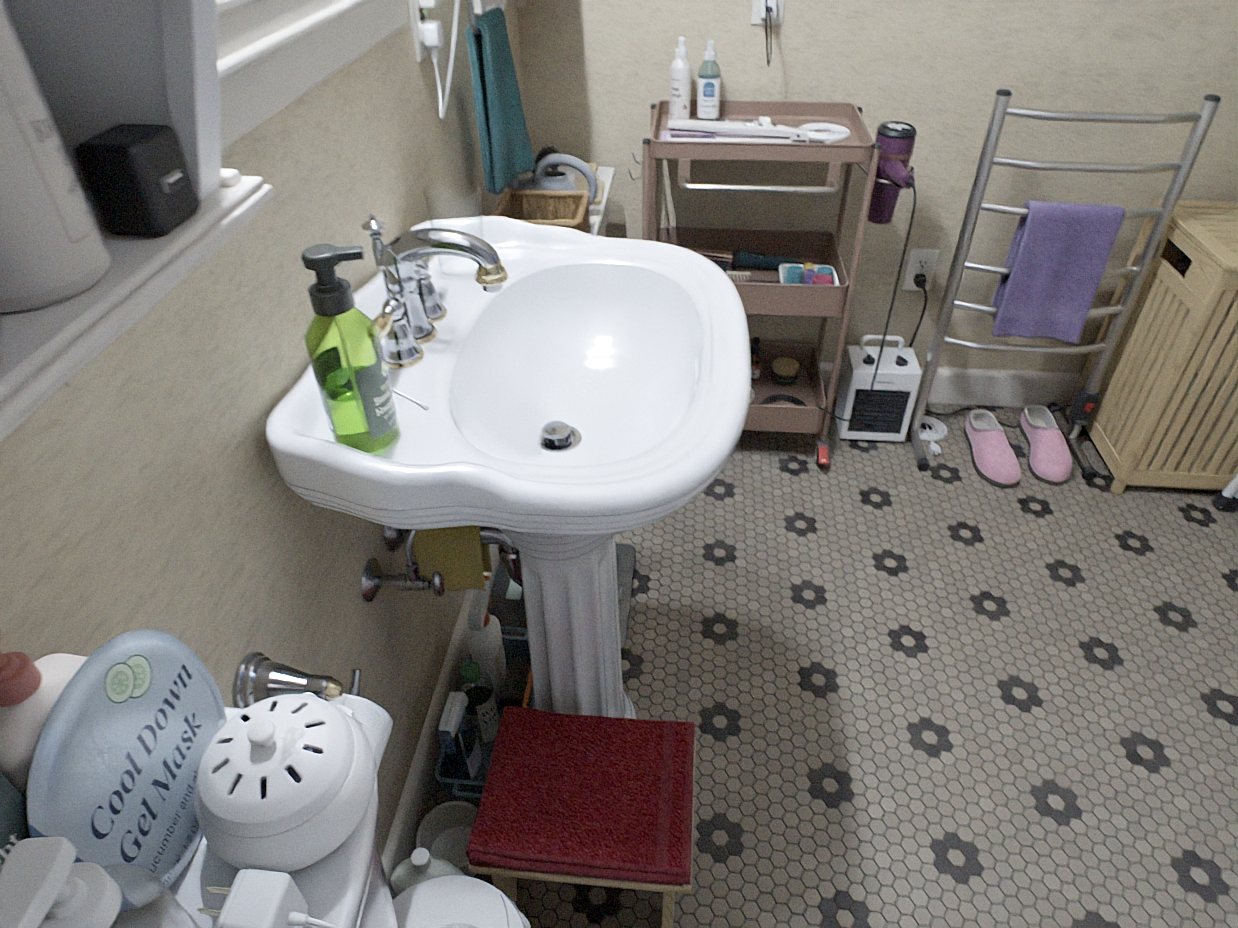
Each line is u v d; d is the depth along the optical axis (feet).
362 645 3.545
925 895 4.073
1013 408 7.396
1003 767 4.616
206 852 1.764
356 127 3.199
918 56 5.723
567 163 5.087
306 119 2.787
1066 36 5.544
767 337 7.281
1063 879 4.118
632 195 6.579
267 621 2.704
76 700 1.506
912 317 7.012
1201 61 5.548
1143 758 4.644
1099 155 6.013
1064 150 6.018
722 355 2.998
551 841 3.518
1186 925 3.927
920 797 4.489
